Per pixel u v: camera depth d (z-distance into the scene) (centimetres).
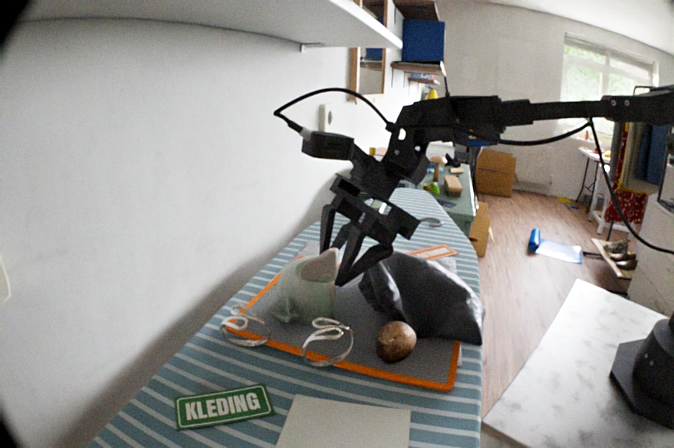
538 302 199.0
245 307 37.8
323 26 49.6
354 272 41.4
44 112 22.2
